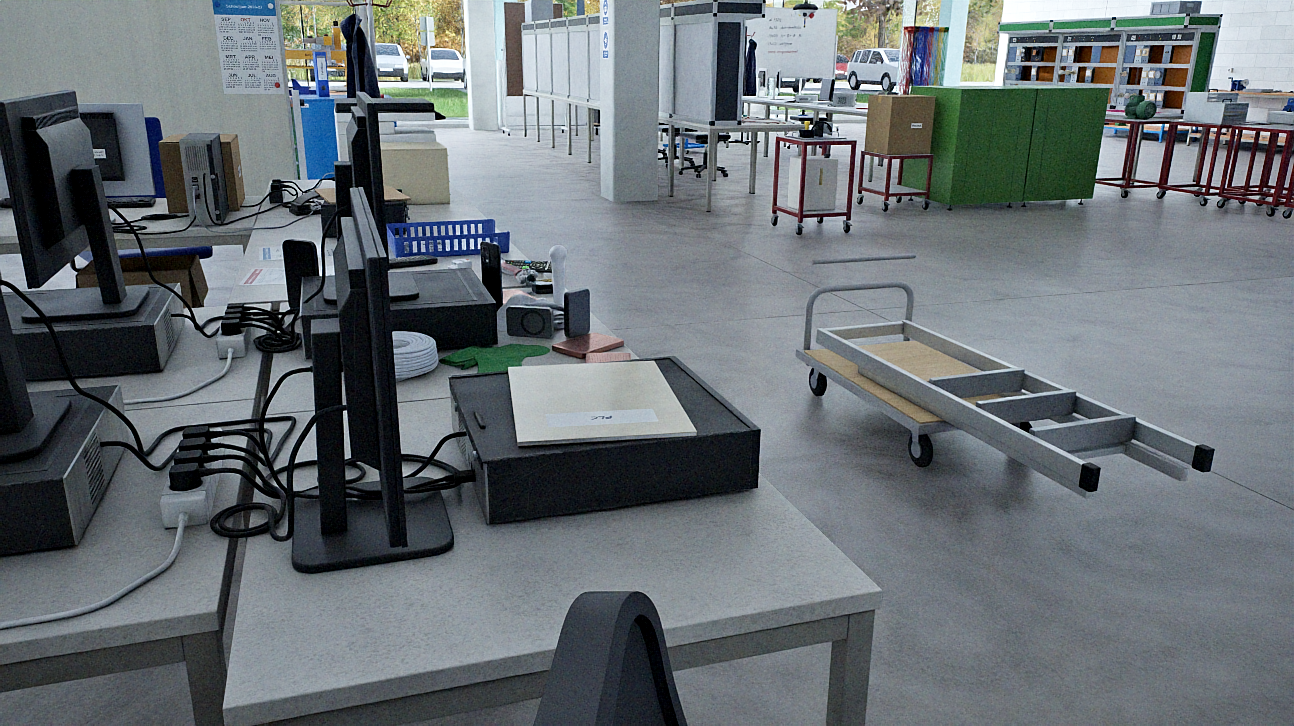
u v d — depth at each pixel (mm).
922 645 2301
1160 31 10888
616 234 7487
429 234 3237
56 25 5297
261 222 3418
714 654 1067
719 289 5767
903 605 2466
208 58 5565
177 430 1545
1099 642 2324
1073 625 2391
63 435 1279
